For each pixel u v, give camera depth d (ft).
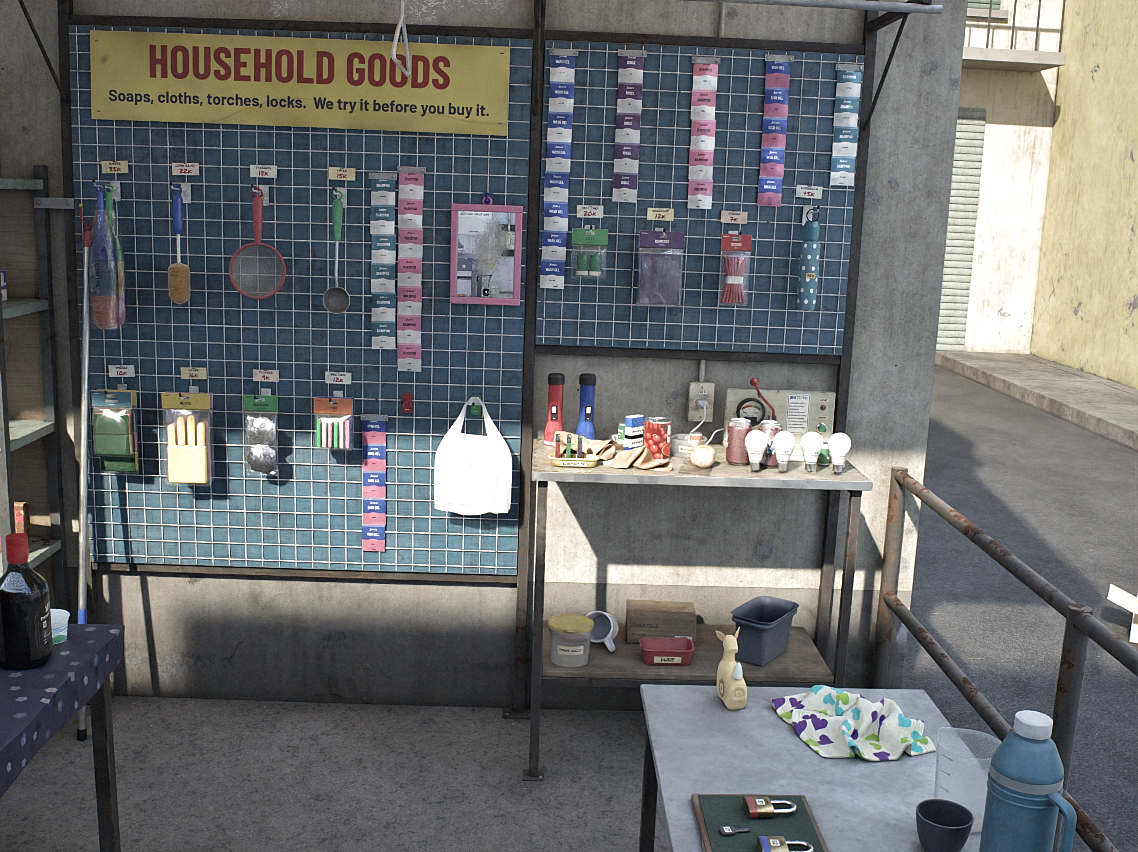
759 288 10.752
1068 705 7.366
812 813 6.262
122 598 11.351
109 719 6.923
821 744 7.126
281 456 10.952
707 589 11.488
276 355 10.747
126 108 10.244
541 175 10.496
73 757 10.255
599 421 11.120
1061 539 18.597
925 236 10.847
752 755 6.985
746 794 6.435
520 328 10.769
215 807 9.544
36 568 11.202
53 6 10.227
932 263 10.899
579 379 10.636
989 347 40.397
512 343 10.795
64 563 11.166
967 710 12.013
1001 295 40.040
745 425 10.031
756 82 10.380
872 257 10.874
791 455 10.381
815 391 10.864
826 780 6.703
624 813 9.736
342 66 10.225
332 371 10.803
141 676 11.520
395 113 10.318
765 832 6.034
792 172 10.548
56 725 5.971
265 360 10.766
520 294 10.706
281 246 10.561
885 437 11.226
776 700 7.635
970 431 27.688
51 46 10.295
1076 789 10.380
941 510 9.796
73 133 10.308
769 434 9.973
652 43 10.322
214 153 10.379
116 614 11.383
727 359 10.913
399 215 10.505
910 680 12.751
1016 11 38.137
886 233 10.832
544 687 11.651
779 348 10.870
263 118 10.296
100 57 10.149
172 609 11.387
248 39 10.156
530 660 11.589
